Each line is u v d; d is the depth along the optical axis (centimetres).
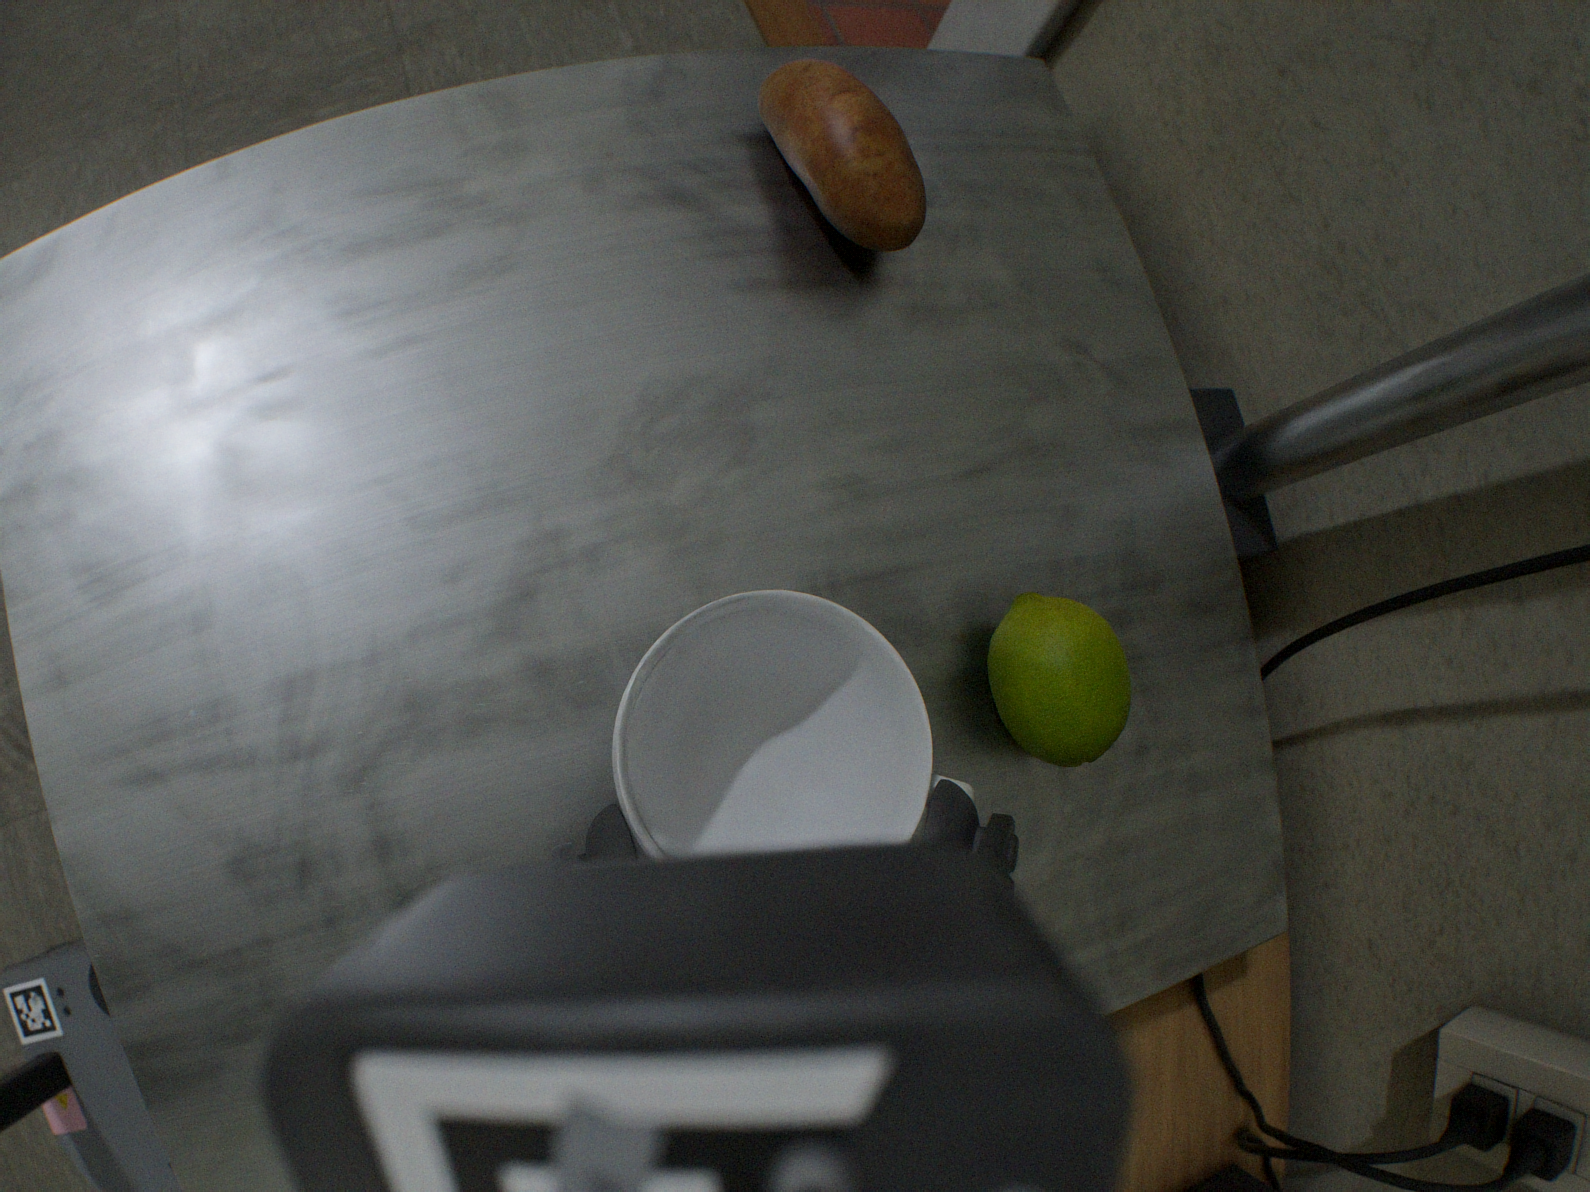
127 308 25.0
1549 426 17.7
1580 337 12.1
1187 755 30.8
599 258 26.5
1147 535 29.5
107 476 25.9
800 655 26.5
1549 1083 21.4
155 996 28.4
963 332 27.9
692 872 5.3
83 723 26.9
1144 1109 41.4
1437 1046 31.2
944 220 27.2
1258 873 31.8
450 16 66.6
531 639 28.1
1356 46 16.9
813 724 28.2
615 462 27.6
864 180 22.3
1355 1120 38.2
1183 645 30.2
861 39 70.7
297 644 27.4
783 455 28.0
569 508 27.7
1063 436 28.7
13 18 58.9
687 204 26.4
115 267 24.6
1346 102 19.2
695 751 28.3
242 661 27.3
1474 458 21.9
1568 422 16.8
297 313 25.8
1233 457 30.4
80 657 26.6
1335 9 16.6
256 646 27.3
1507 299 17.1
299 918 28.6
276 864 28.3
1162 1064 41.2
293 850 28.3
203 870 28.0
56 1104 62.6
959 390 28.2
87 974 61.6
